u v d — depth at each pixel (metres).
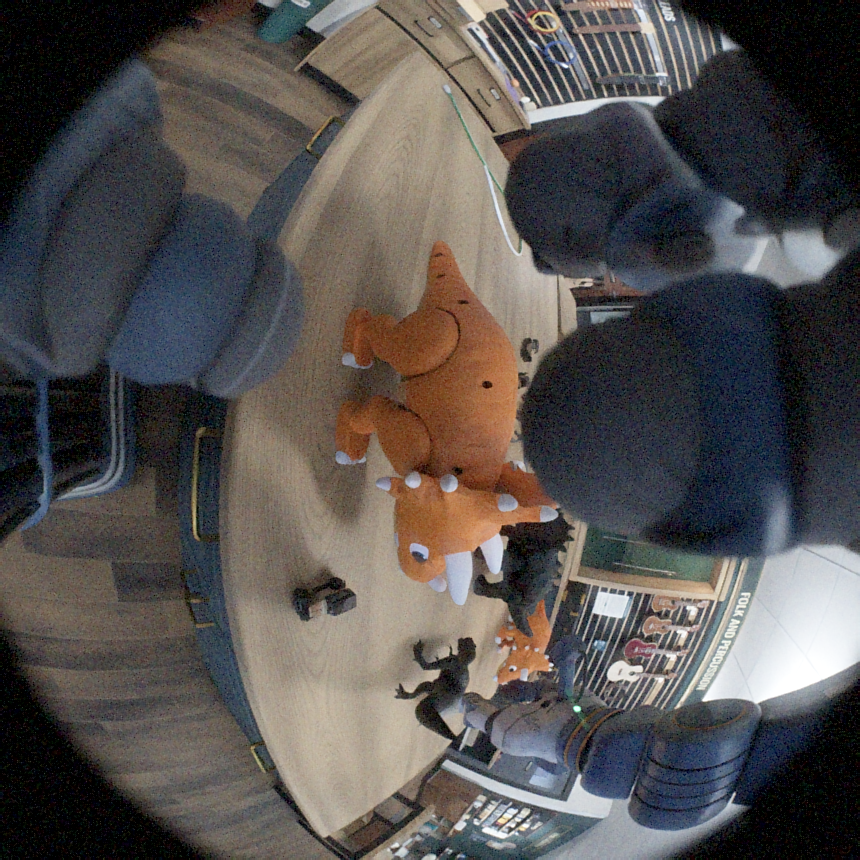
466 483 0.195
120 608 0.410
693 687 1.144
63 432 0.162
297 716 0.186
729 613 1.194
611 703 1.521
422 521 0.201
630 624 1.665
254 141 0.602
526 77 0.758
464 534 0.188
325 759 0.200
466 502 0.174
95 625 0.296
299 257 0.191
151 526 0.576
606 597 1.836
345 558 0.256
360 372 0.260
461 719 0.572
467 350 0.183
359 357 0.236
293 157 0.774
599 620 1.827
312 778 0.171
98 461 0.305
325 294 0.218
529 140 1.364
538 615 0.709
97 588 0.354
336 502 0.247
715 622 1.229
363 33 0.359
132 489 0.530
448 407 0.186
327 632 0.234
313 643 0.219
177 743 0.331
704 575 1.393
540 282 0.720
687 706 0.071
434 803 1.854
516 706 0.156
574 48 0.414
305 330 0.208
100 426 0.314
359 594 0.271
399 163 0.257
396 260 0.280
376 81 0.701
